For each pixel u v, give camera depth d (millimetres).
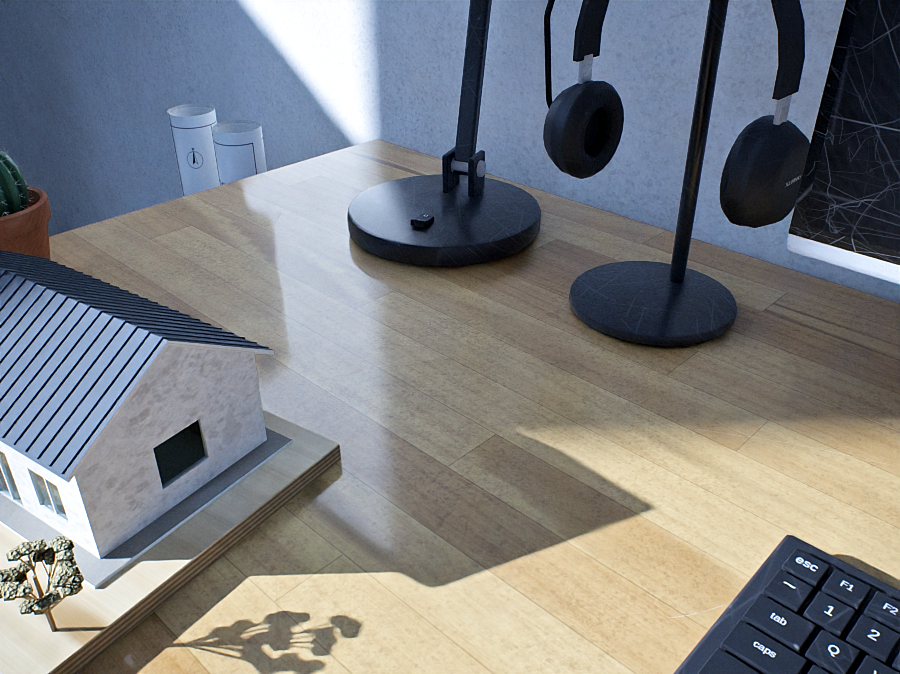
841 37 386
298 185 857
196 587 394
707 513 435
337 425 503
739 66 693
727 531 424
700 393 530
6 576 339
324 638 368
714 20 540
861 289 692
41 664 343
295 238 742
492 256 689
